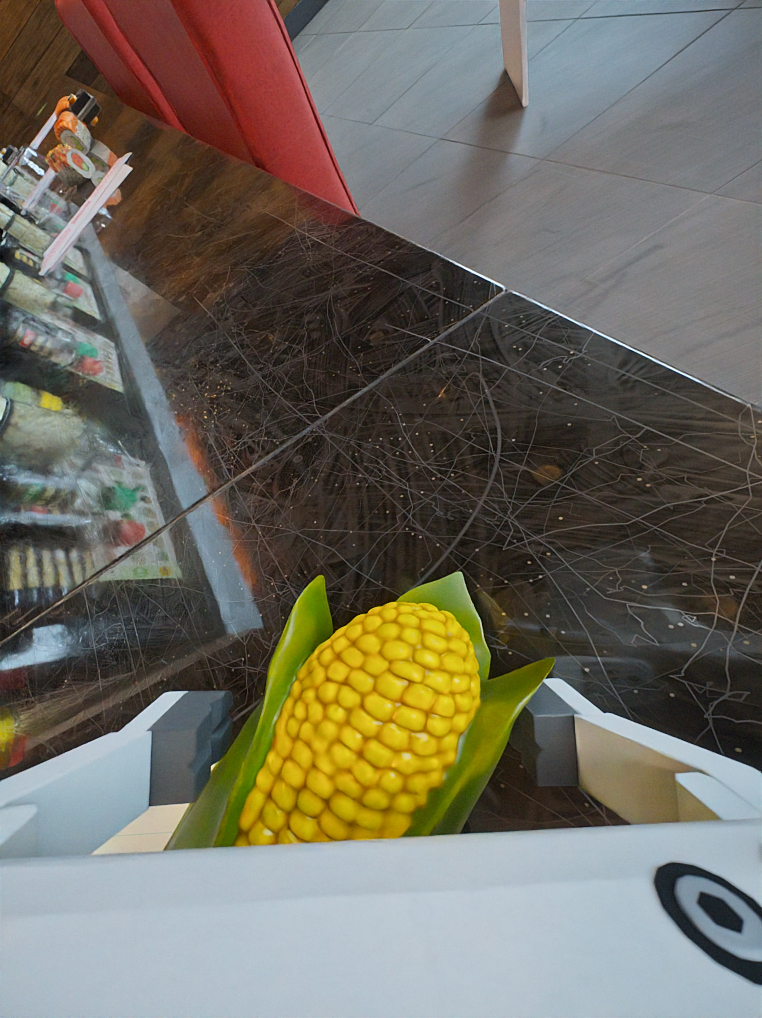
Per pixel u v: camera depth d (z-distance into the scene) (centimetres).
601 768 6.1
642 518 9.0
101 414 25.9
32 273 52.1
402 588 11.3
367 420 14.1
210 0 22.6
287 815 5.4
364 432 14.0
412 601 10.0
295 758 5.7
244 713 12.6
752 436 8.5
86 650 18.1
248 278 22.0
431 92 143.1
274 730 6.4
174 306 25.8
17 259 61.4
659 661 8.0
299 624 7.6
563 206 97.4
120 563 19.0
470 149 121.9
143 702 15.1
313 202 21.2
